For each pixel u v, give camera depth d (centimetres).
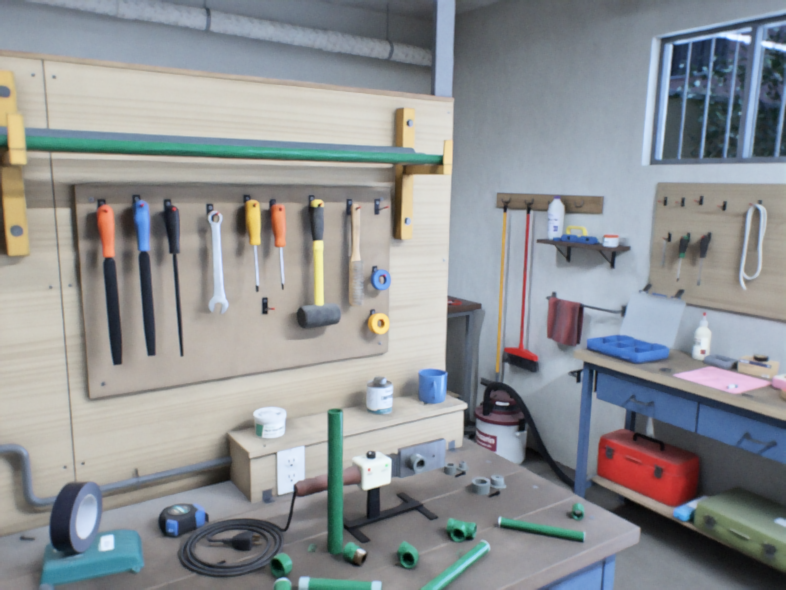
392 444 174.4
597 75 341.7
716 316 299.5
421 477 168.4
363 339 180.2
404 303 188.0
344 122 168.2
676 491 291.2
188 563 129.6
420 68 450.3
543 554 134.6
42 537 138.2
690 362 293.1
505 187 405.0
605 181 343.2
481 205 424.7
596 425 362.4
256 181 157.7
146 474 154.3
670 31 306.1
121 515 147.5
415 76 449.1
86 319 140.1
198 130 148.2
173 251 143.0
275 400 170.0
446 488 162.6
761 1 272.0
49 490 143.0
